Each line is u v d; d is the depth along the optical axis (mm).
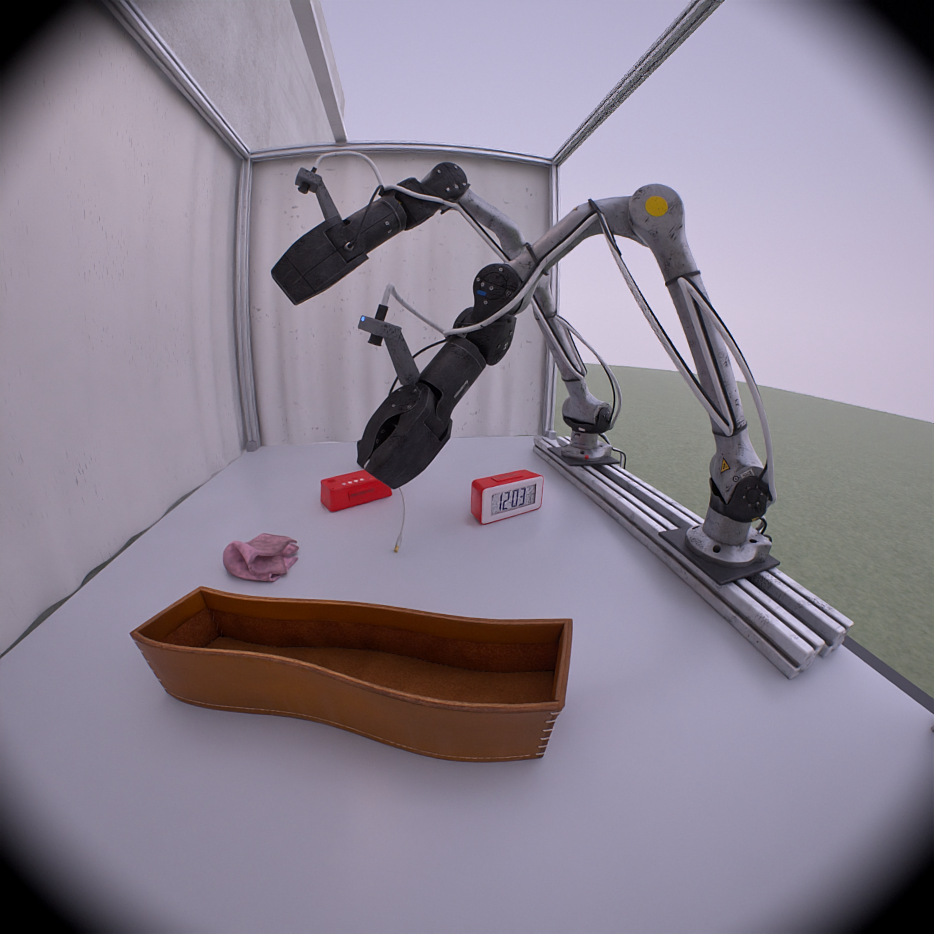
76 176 273
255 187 782
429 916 113
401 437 408
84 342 354
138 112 338
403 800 182
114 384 424
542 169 909
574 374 661
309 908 109
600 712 252
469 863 142
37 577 268
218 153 611
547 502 678
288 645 296
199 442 709
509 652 278
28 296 251
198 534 507
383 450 413
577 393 748
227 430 871
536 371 1128
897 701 181
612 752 214
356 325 992
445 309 1016
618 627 353
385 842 152
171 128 428
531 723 196
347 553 495
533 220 970
